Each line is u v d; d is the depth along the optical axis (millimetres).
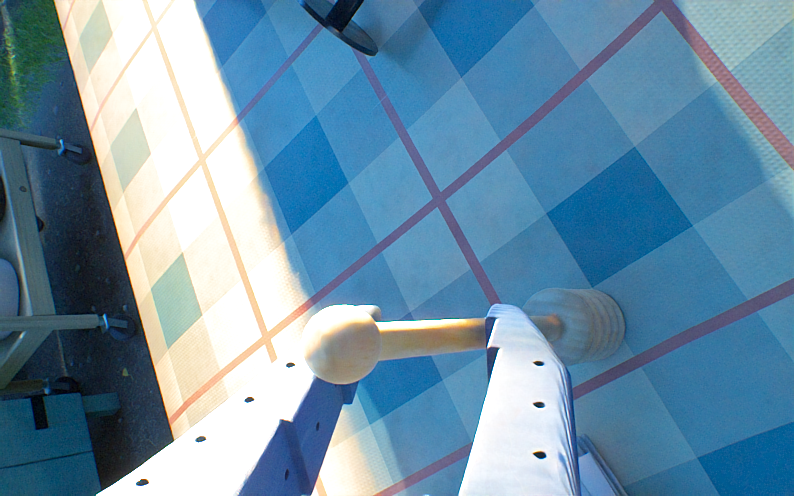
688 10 167
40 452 1535
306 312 249
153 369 1682
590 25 184
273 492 91
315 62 258
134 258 338
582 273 180
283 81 270
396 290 222
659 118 170
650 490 164
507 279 195
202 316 291
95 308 1910
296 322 252
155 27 338
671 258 165
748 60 157
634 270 171
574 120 185
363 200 236
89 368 1910
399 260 223
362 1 221
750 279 153
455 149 211
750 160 155
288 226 260
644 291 169
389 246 226
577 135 184
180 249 306
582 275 180
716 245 159
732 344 155
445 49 217
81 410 1664
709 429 157
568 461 81
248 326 270
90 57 385
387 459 219
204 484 82
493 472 80
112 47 366
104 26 375
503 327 110
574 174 184
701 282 160
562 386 94
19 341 1590
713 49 162
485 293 200
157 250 320
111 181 361
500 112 201
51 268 2131
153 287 321
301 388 100
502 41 203
